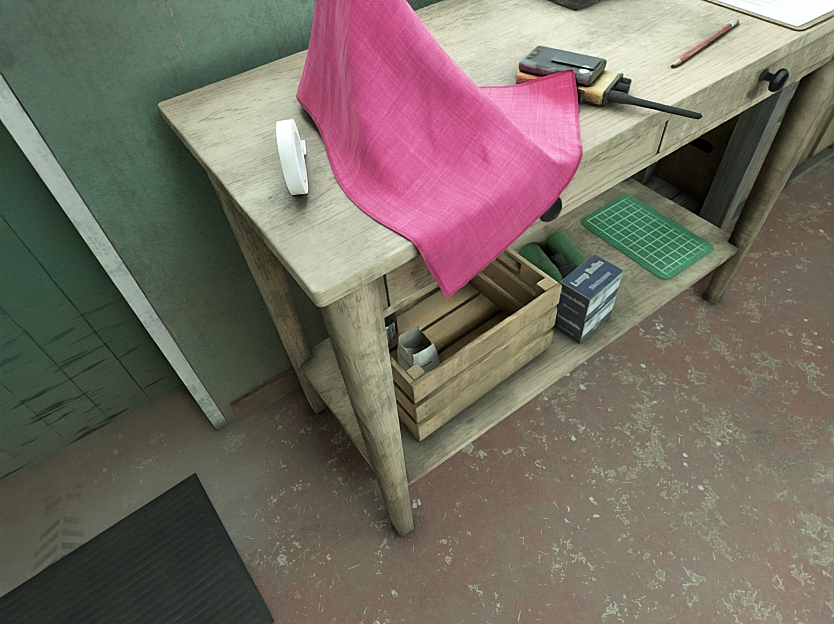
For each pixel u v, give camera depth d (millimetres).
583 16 841
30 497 1232
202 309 1065
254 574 1091
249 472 1234
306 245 542
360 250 532
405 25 569
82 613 1061
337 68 608
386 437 804
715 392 1283
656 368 1337
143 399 1352
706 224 1364
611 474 1172
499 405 1072
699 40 764
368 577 1072
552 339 1167
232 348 1174
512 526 1116
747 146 1321
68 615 1061
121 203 851
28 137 729
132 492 1223
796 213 1658
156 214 895
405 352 1016
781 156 1116
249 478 1225
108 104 759
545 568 1060
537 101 685
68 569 1118
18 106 702
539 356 1141
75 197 808
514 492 1162
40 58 685
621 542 1081
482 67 757
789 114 1064
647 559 1058
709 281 1506
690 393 1285
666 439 1215
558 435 1240
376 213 565
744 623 978
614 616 999
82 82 726
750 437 1204
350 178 603
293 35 852
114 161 809
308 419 1313
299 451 1259
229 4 773
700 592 1015
